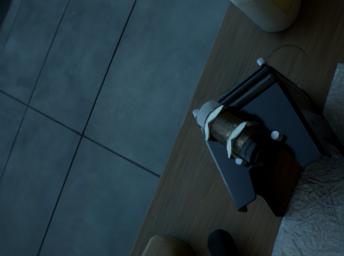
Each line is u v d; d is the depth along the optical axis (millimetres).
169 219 560
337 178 435
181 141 577
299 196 457
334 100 456
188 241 533
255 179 467
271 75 400
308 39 493
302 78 487
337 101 454
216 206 520
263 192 461
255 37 540
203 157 549
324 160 448
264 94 400
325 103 462
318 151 354
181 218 548
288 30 512
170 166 579
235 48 556
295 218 454
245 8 474
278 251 457
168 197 569
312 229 439
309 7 501
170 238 515
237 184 396
